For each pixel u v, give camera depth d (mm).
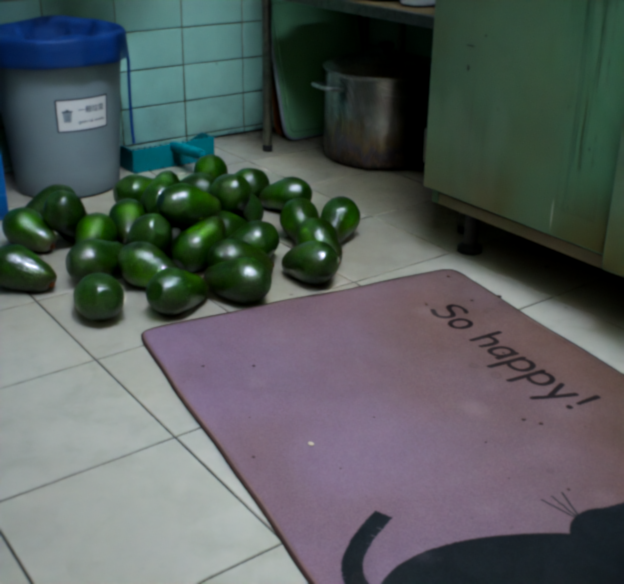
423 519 822
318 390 1028
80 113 1563
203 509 836
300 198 1456
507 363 1092
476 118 1260
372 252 1424
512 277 1343
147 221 1300
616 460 911
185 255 1302
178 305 1174
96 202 1621
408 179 1776
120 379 1050
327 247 1273
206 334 1150
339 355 1104
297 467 893
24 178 1625
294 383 1042
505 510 836
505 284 1319
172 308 1174
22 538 793
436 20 1276
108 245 1287
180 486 867
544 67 1141
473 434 951
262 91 2078
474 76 1243
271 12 1950
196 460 907
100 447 924
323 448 922
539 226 1214
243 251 1274
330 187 1721
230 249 1268
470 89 1255
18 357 1094
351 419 973
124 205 1424
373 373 1065
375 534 802
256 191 1595
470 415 985
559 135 1149
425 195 1687
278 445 926
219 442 927
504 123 1220
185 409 994
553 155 1165
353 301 1248
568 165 1149
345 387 1036
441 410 994
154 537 799
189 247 1300
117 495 852
